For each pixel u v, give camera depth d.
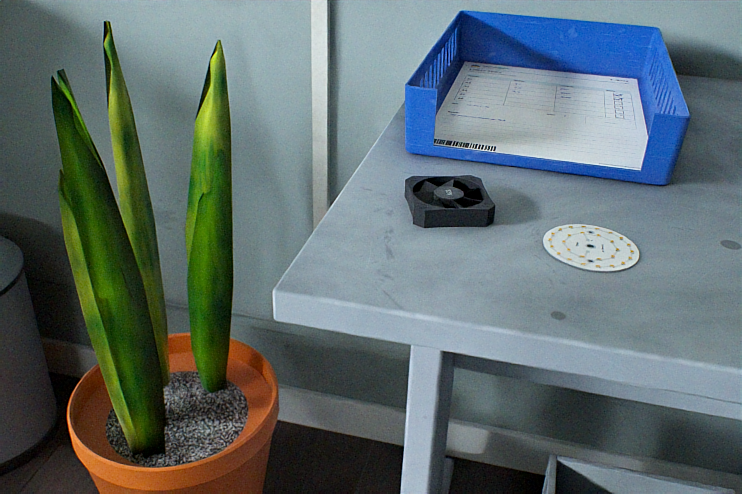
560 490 1.026
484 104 0.790
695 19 0.911
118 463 0.954
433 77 0.770
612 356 0.432
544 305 0.467
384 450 1.359
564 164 0.641
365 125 1.091
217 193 1.009
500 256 0.519
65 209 0.793
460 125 0.732
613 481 0.995
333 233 0.540
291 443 1.366
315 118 1.093
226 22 1.068
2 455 1.262
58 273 1.394
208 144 0.990
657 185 0.633
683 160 0.683
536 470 1.315
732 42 0.913
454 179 0.599
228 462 0.987
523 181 0.631
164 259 1.312
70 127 0.733
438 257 0.515
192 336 1.106
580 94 0.832
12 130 1.259
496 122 0.742
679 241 0.546
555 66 0.917
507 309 0.462
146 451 1.019
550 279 0.494
